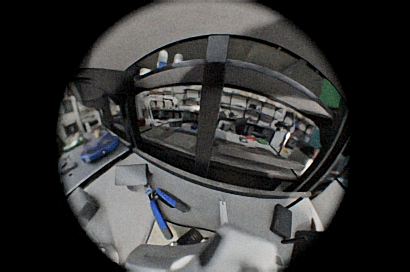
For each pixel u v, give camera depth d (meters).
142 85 0.419
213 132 0.271
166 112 3.577
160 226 0.117
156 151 0.605
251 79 0.245
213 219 0.171
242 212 0.188
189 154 0.422
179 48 1.182
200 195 0.247
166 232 0.107
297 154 0.400
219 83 0.191
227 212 0.192
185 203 0.211
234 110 3.190
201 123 0.269
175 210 0.182
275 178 0.329
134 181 0.190
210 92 0.212
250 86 0.331
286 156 0.574
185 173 0.297
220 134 0.855
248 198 0.237
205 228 0.145
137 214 0.130
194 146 0.558
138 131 0.359
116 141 0.338
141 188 0.214
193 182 0.285
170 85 0.492
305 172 0.226
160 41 0.083
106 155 0.275
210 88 0.206
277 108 2.286
